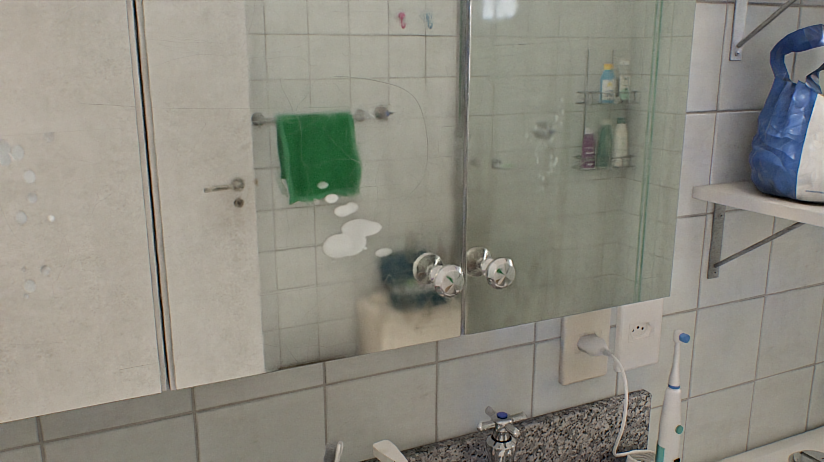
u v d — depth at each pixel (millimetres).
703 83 1017
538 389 1006
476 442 950
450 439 949
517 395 992
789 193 927
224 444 819
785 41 976
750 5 1025
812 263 1211
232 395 810
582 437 1033
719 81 1033
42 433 730
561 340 1002
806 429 1307
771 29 1053
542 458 1008
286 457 857
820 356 1277
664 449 943
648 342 1068
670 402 929
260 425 833
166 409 781
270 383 827
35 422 725
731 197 989
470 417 965
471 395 957
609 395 1070
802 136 910
